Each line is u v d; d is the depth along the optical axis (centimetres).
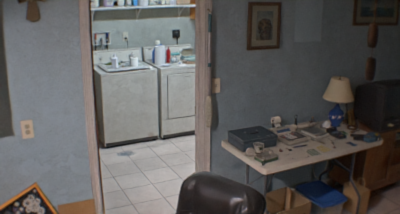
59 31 257.5
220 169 344.0
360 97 379.9
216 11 304.3
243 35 320.2
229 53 318.8
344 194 368.5
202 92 317.0
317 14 348.0
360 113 381.2
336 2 354.6
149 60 555.8
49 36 255.4
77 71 269.8
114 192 399.8
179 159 477.7
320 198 349.3
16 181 269.0
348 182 370.8
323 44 359.8
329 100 350.9
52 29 255.1
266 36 328.2
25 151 267.0
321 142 325.9
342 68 378.1
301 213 334.7
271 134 318.3
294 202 355.8
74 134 280.0
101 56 527.4
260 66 335.0
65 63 264.7
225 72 321.6
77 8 258.8
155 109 518.3
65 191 287.4
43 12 249.7
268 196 354.8
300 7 337.9
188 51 564.0
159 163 466.4
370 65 95.9
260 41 326.9
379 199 384.9
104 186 411.1
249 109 341.3
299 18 340.3
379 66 402.1
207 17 300.7
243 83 331.9
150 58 556.3
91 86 275.3
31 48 252.1
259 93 341.6
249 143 308.2
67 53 263.6
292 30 340.3
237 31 316.8
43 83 261.4
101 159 474.1
